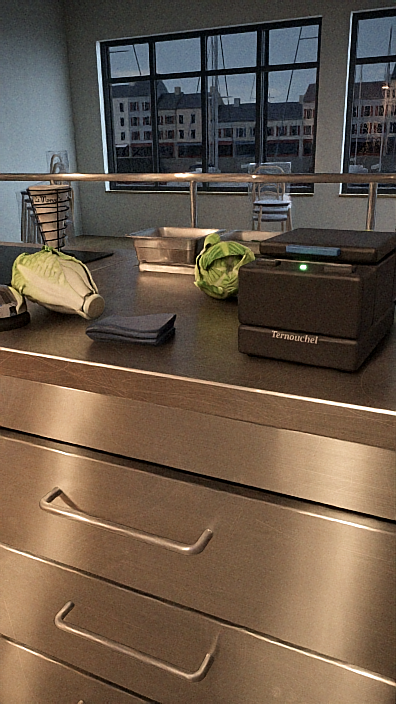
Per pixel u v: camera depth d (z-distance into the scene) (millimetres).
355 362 598
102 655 826
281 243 657
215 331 762
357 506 572
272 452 596
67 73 7506
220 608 696
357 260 619
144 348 702
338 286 581
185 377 612
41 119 7178
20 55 6727
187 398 616
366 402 542
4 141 6672
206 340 727
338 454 563
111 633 802
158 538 652
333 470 571
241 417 594
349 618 618
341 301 584
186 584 709
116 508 721
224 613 696
